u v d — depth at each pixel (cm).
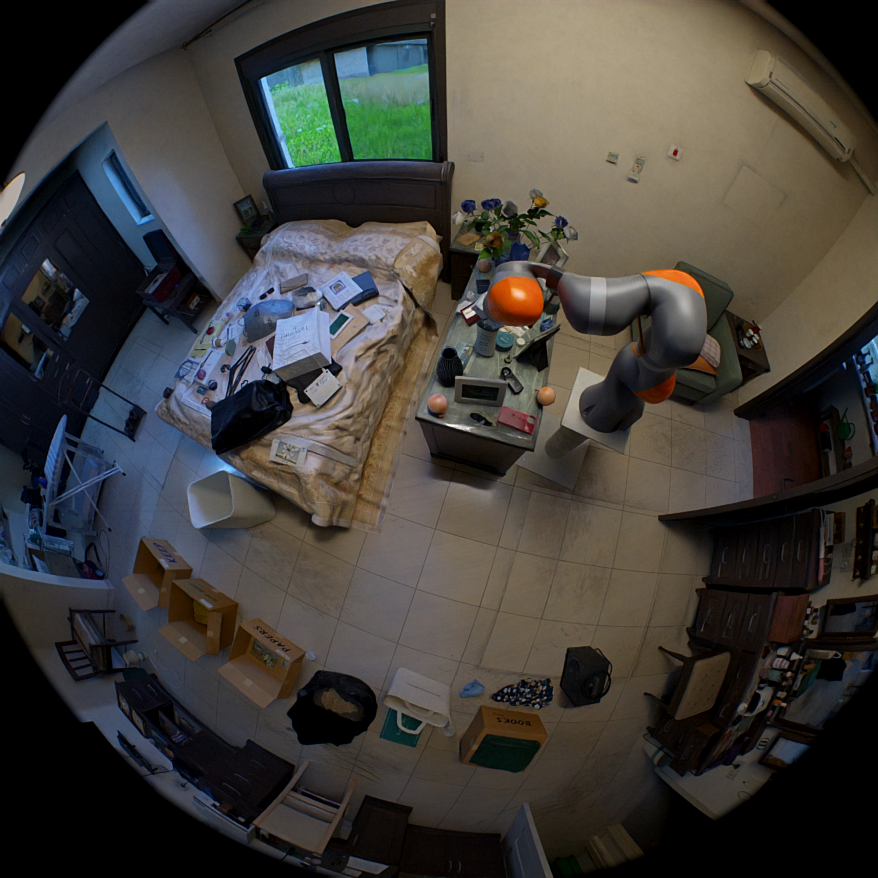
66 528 86.9
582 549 159.2
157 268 206.0
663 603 137.1
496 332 111.7
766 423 192.3
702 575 141.8
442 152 158.4
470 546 162.1
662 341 51.4
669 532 159.4
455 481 179.7
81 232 112.1
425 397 120.0
